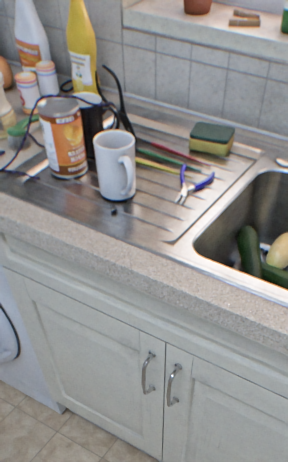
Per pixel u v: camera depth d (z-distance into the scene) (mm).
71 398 1408
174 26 919
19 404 1675
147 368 990
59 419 1637
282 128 943
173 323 822
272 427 896
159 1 978
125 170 775
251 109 949
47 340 1184
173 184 860
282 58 857
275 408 838
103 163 764
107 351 1035
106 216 799
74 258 771
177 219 794
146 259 724
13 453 1556
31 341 1231
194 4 907
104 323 947
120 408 1243
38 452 1559
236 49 888
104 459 1544
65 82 1102
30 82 962
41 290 990
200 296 674
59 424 1625
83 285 895
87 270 850
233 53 889
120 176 780
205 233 784
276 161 892
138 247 741
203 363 857
